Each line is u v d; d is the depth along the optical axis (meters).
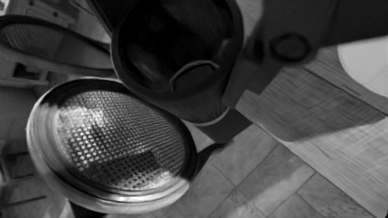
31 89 2.334
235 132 0.623
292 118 0.262
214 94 0.070
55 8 1.713
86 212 1.010
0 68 1.647
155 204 0.298
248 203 1.000
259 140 0.990
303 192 0.880
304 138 0.254
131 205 0.275
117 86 0.561
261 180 0.974
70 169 0.282
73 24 1.898
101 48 0.816
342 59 0.235
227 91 0.068
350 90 0.233
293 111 0.262
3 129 1.786
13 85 2.156
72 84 0.434
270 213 0.946
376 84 0.214
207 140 1.135
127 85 0.067
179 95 0.061
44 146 0.286
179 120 0.640
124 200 0.279
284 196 0.918
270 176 0.954
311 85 0.253
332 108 0.240
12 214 2.499
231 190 1.048
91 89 0.485
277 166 0.941
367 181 0.220
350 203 0.793
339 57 0.238
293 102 0.263
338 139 0.236
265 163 0.969
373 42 0.205
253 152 1.002
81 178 0.279
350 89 0.233
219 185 1.084
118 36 0.073
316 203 0.852
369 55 0.209
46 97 0.363
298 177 0.893
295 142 0.259
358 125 0.227
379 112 0.218
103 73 0.563
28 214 2.245
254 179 0.991
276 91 0.274
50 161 0.274
